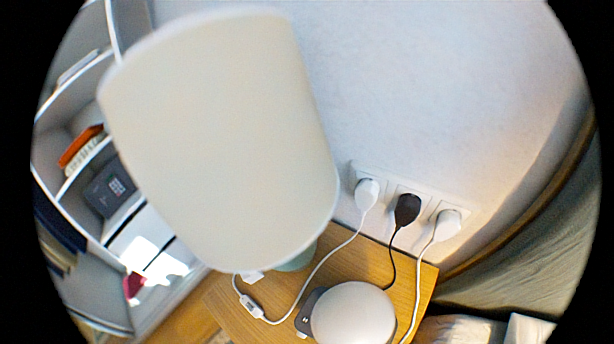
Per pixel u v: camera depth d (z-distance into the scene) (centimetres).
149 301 47.9
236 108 6.8
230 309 25.3
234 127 7.1
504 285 9.9
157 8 29.1
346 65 16.9
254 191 9.0
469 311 19.3
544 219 5.4
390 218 29.3
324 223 15.2
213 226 8.7
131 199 45.1
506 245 11.1
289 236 12.1
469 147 13.3
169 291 57.1
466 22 6.4
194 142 6.2
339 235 37.9
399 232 30.2
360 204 26.7
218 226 8.8
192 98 5.4
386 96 16.7
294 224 12.0
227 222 8.9
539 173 7.2
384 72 15.0
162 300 51.4
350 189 29.9
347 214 37.8
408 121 16.8
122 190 42.0
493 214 14.3
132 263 40.0
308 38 16.9
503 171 11.2
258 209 9.6
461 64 9.4
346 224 41.3
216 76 5.6
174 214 7.8
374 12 10.9
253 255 11.2
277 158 9.3
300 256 25.8
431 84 12.6
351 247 35.1
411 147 18.6
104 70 21.2
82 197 24.1
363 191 24.3
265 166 8.9
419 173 19.9
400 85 14.8
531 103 5.7
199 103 5.7
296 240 12.8
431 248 26.8
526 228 8.2
